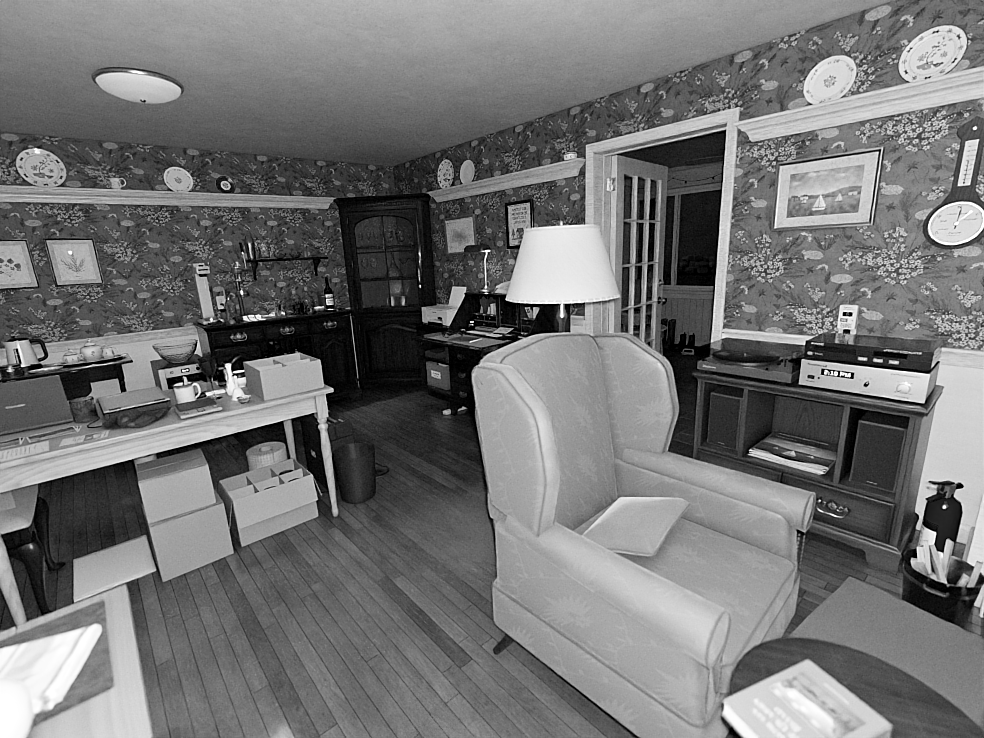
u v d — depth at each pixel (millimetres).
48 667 778
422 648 1715
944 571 1761
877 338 2053
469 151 4130
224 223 4136
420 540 2366
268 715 1490
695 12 2003
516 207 3809
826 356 2035
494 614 1537
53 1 1691
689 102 2674
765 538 1488
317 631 1818
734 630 1180
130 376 3867
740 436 2356
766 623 1252
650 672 1108
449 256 4642
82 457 1852
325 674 1627
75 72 2301
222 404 2258
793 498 1429
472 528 2447
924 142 1995
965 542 2137
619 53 2392
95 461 1881
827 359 2073
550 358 1589
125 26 1889
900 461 1941
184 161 3879
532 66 2506
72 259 3511
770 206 2472
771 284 2540
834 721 743
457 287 4542
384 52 2246
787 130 2331
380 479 3036
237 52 2170
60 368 3230
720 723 1107
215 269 4146
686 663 1030
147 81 2334
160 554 2121
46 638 837
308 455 3080
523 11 1924
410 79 2606
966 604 1632
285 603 1976
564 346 1650
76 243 3509
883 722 738
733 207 2608
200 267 3831
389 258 5185
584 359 1708
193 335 4115
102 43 2021
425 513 2612
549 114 3414
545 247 1706
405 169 4920
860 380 1947
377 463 3260
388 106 3055
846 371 1977
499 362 1463
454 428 3859
